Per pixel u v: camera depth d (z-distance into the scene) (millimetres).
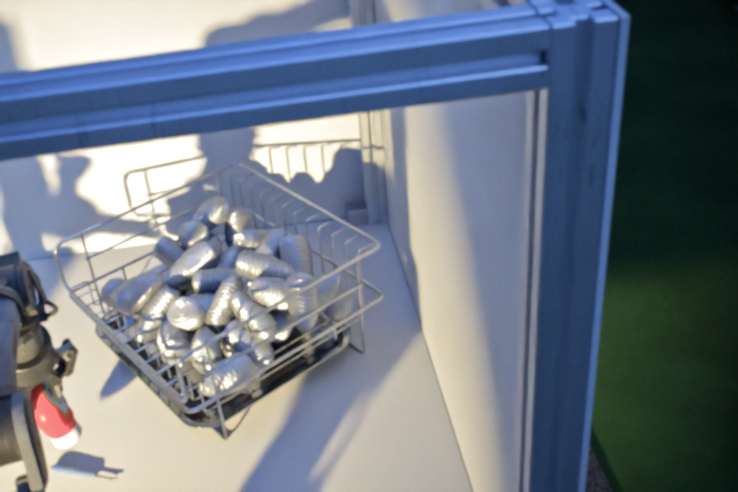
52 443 1379
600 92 530
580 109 545
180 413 1361
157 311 1451
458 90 521
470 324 1076
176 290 1526
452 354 1237
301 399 1404
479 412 1096
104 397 1455
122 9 1568
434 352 1406
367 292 1617
